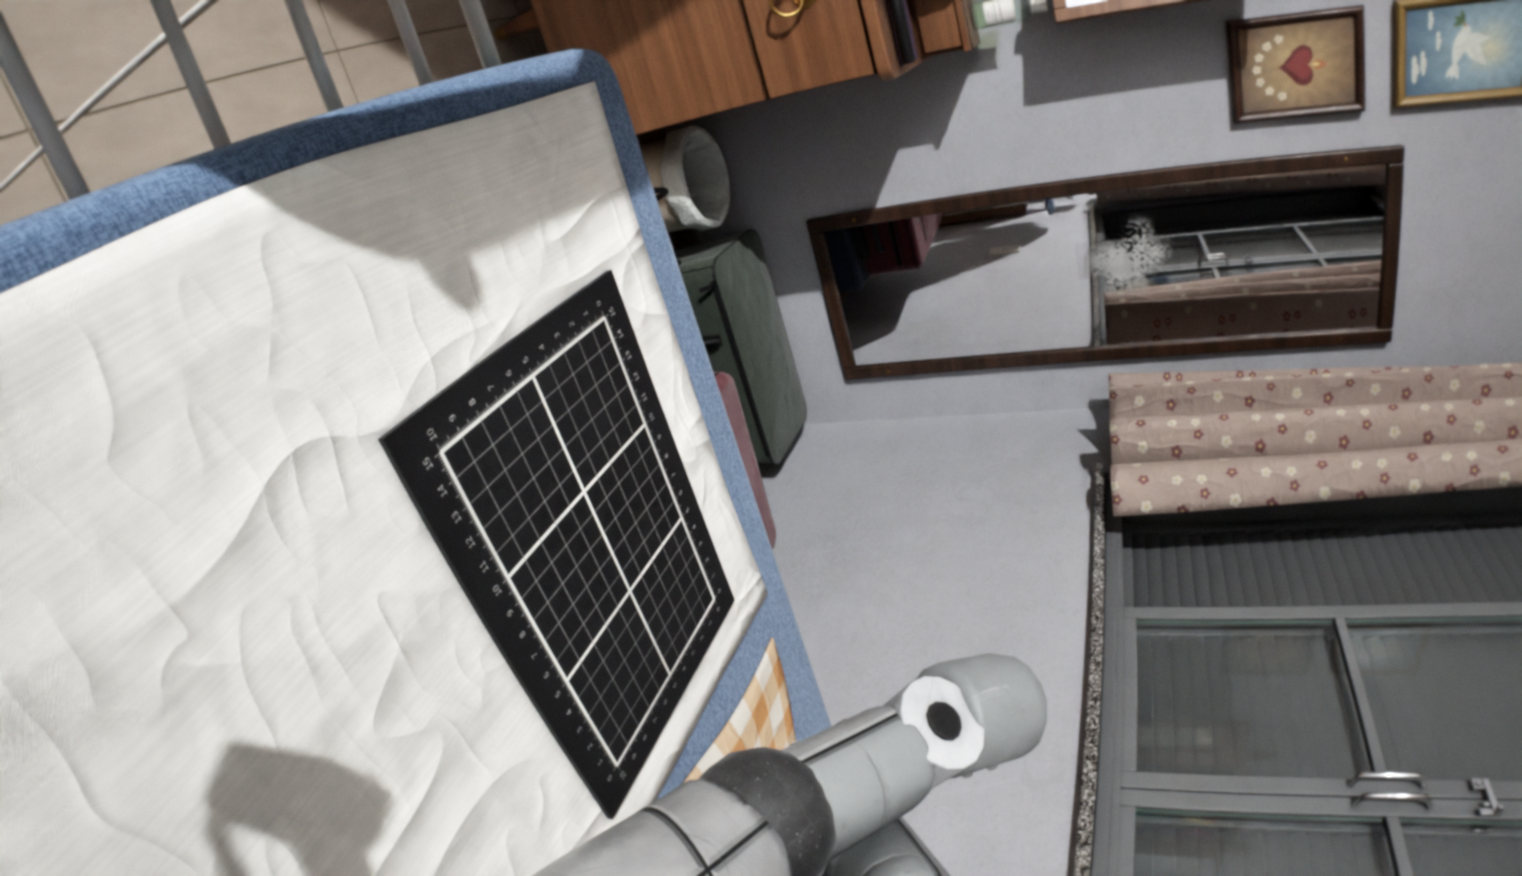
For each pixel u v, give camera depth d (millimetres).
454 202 236
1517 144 1160
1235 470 1261
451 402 231
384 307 212
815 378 2039
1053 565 1378
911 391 1958
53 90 699
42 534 127
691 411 368
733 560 399
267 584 175
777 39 1177
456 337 237
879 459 1867
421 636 219
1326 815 849
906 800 134
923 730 142
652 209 346
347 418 200
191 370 159
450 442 230
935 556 1496
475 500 238
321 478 191
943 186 1650
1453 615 1020
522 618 254
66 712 128
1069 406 1823
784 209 1812
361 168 203
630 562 313
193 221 158
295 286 185
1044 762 1031
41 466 128
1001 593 1355
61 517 131
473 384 240
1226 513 1479
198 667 156
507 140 259
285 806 172
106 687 136
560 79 287
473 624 238
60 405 131
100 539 138
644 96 1307
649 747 316
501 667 248
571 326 285
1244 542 1427
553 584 270
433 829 215
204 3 358
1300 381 1360
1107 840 918
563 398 280
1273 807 883
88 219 138
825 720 508
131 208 146
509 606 249
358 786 193
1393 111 1227
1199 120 1383
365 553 203
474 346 245
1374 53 1190
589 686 284
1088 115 1460
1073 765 1012
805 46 1169
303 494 186
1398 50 1156
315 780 181
